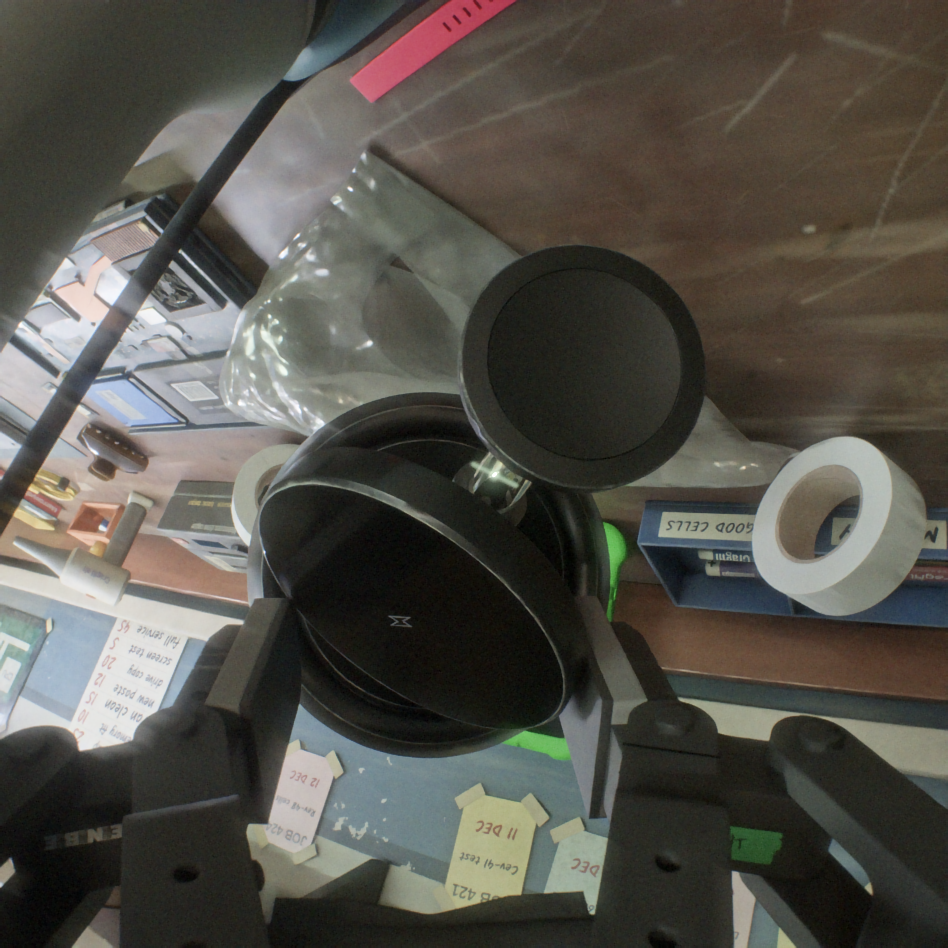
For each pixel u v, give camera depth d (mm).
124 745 90
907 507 381
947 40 217
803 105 255
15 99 87
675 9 238
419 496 92
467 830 713
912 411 391
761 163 285
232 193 393
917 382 369
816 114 257
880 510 378
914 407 387
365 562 106
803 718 92
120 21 99
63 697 1141
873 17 219
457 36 270
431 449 208
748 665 651
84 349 168
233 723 95
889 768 81
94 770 84
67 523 1377
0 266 93
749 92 258
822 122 259
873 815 73
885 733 563
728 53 247
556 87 282
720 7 232
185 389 597
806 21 227
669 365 113
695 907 57
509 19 260
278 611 121
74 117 97
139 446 824
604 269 114
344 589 115
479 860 690
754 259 333
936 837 69
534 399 111
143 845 61
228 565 910
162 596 1147
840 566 387
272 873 789
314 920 62
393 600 109
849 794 77
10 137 88
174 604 1121
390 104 312
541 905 65
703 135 282
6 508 148
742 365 404
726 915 56
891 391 382
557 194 334
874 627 613
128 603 1143
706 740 88
